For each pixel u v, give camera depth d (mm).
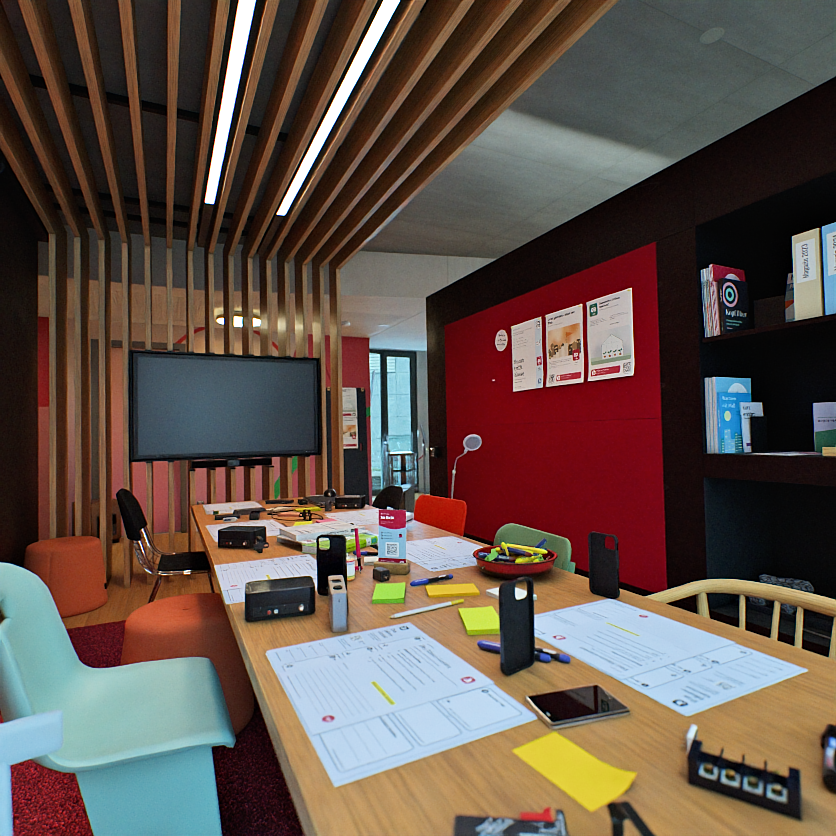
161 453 4170
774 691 799
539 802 571
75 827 1538
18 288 3496
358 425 7325
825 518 2186
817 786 587
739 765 585
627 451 2521
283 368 4613
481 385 3679
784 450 2281
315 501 3030
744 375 2308
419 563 1622
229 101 2457
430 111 2517
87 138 3170
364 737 698
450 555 1714
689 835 521
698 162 2181
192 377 4287
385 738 695
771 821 537
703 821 539
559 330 2946
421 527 2242
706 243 2223
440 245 5109
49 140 2935
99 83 2365
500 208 4288
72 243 4459
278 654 969
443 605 1211
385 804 573
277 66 2586
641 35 2431
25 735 787
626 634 1027
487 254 5397
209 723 1264
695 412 2202
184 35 2374
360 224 3857
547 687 826
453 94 2571
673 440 2298
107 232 4291
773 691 799
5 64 2144
